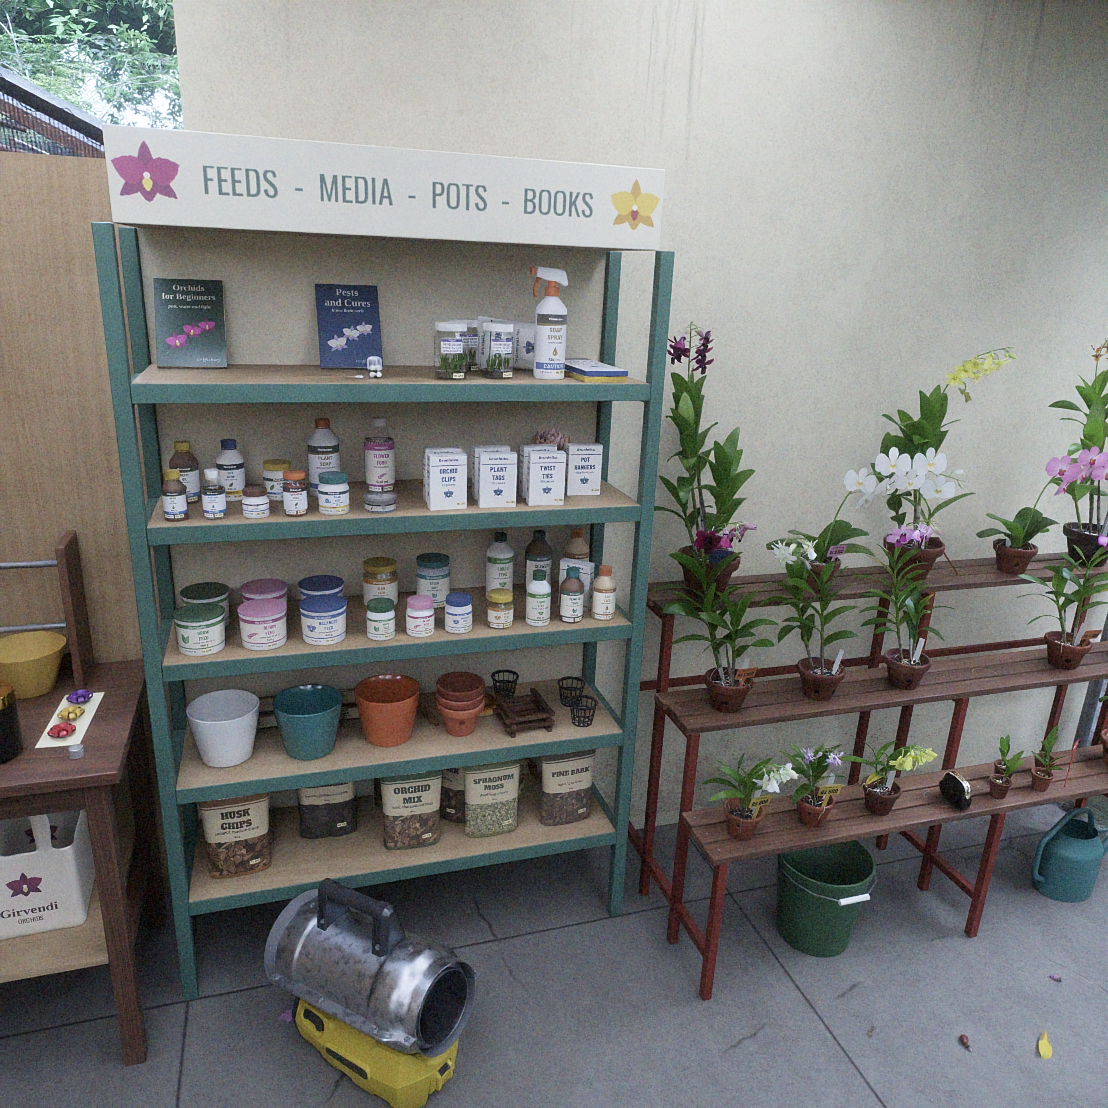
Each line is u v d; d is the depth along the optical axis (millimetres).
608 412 2390
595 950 2416
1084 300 2818
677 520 2616
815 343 2568
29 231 1894
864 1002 2282
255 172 1673
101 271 1640
